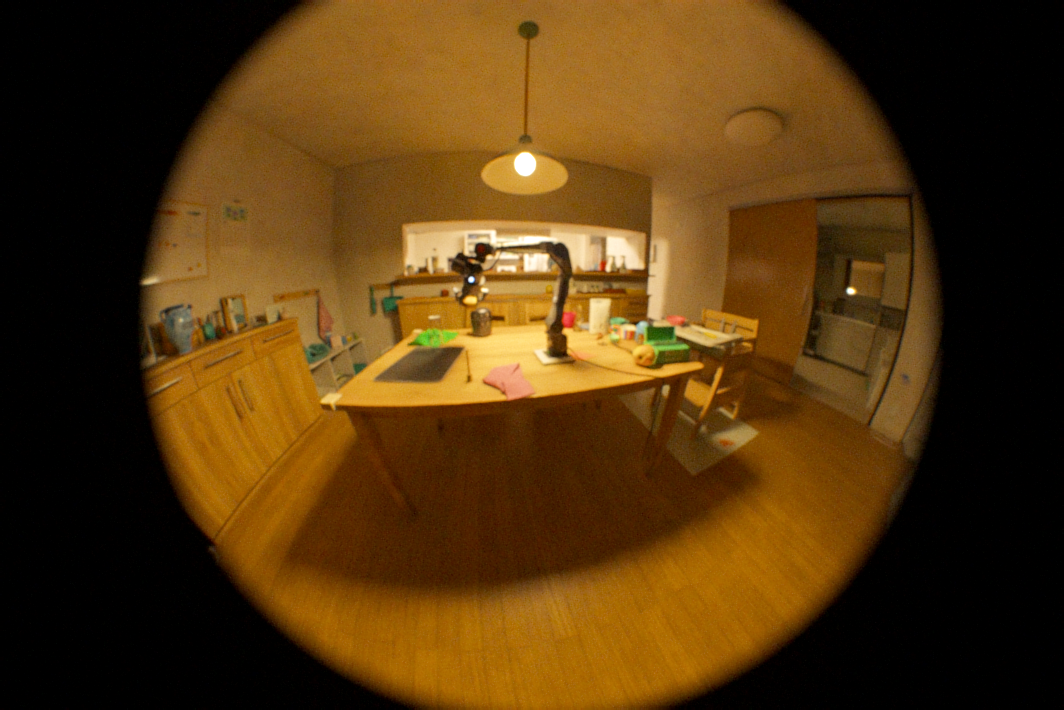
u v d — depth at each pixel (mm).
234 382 444
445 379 622
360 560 395
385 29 329
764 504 541
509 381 580
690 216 2702
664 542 553
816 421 880
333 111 719
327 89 520
